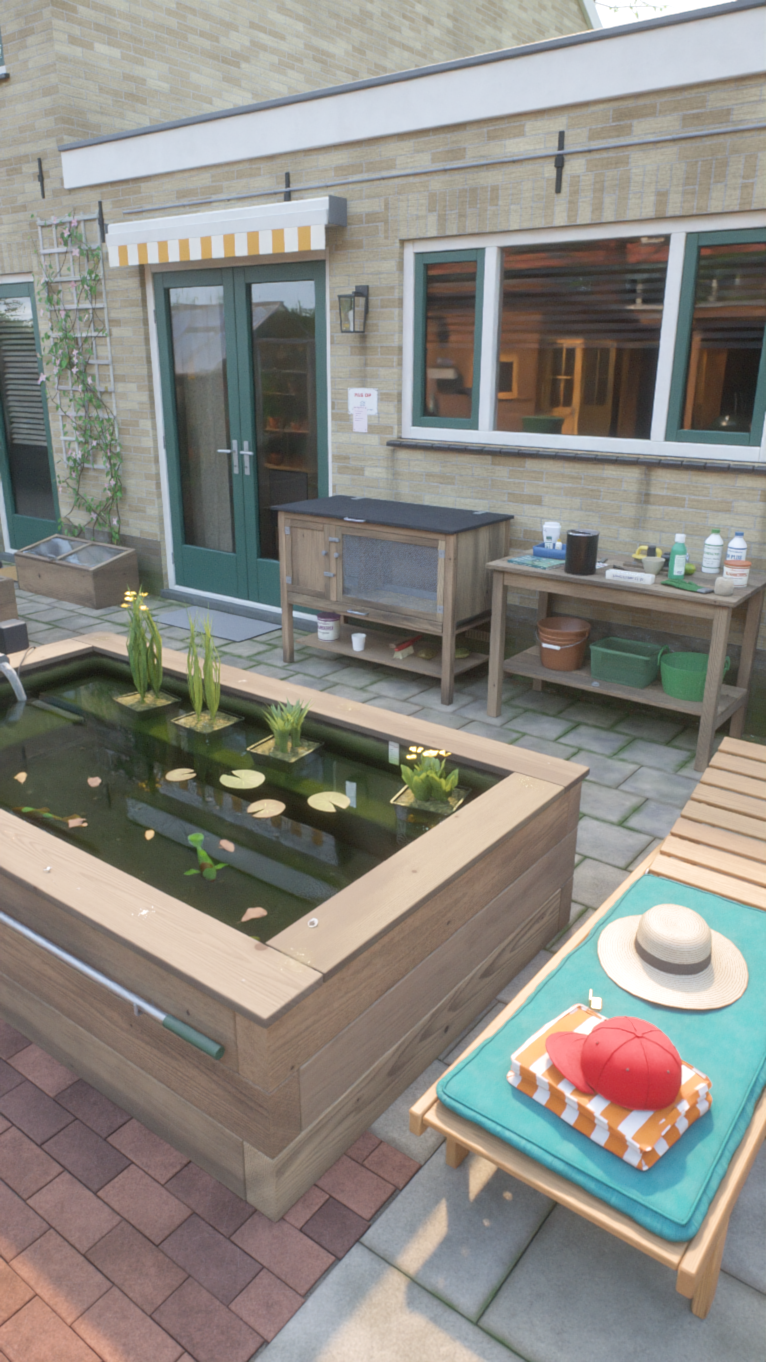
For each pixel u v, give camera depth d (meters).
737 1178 1.721
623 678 4.463
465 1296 1.790
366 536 4.859
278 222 5.160
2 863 2.248
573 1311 1.763
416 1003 2.237
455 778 2.813
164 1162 2.085
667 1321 1.745
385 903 2.093
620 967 2.223
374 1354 1.684
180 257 5.684
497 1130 1.782
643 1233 1.616
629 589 4.014
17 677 3.655
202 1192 2.010
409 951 2.153
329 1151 2.050
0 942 2.393
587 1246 1.893
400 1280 1.820
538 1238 1.909
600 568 4.340
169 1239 1.903
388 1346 1.698
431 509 5.099
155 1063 2.061
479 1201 1.992
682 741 4.401
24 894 2.232
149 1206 1.977
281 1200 1.932
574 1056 1.830
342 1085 2.035
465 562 4.666
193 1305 1.770
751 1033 2.032
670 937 2.169
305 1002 1.848
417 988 2.225
